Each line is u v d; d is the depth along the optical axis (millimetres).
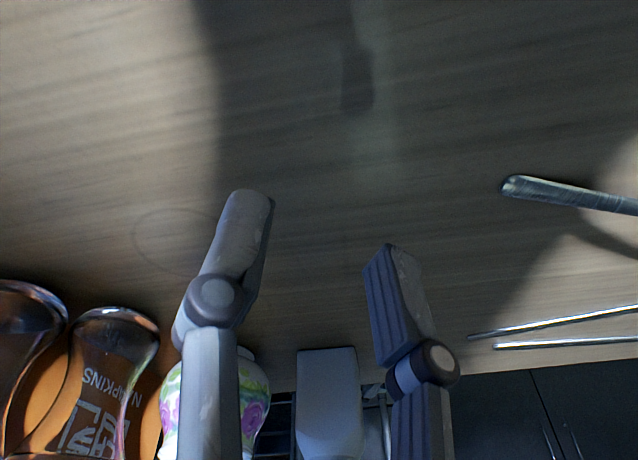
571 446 1561
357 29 120
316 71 130
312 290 229
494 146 153
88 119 142
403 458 79
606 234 194
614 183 169
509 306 246
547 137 150
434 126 146
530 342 284
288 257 205
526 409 1686
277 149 153
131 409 289
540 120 145
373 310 112
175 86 133
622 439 1537
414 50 125
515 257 207
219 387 64
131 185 166
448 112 142
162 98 136
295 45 123
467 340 281
